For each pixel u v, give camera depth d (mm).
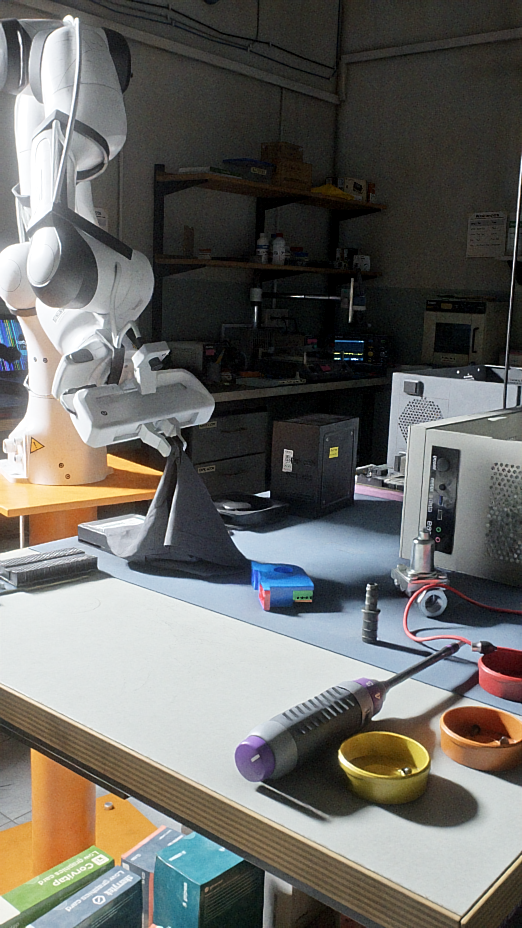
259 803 643
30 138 1404
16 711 801
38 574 1077
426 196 4315
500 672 845
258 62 4072
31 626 954
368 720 744
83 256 1124
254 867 1306
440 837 611
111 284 1171
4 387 2878
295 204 4427
